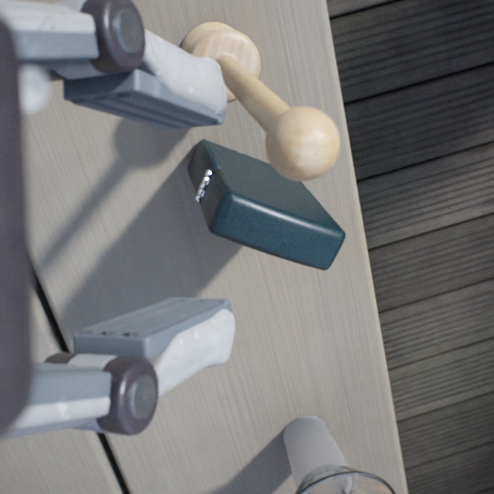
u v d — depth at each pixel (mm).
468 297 1311
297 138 99
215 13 194
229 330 129
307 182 221
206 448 259
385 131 1136
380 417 269
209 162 185
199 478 265
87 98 106
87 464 253
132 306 228
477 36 1098
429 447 1457
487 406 1438
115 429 95
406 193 1193
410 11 1061
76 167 205
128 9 96
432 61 1102
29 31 77
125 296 226
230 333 130
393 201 1195
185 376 115
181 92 114
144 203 214
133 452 254
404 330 1316
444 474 1499
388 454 278
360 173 1160
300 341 247
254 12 196
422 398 1395
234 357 244
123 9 95
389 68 1093
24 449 245
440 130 1154
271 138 102
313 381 255
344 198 226
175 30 194
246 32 198
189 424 253
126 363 97
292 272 234
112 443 250
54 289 220
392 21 1063
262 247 164
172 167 211
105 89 103
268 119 115
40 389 78
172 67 110
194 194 216
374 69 1089
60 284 220
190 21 194
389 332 1311
